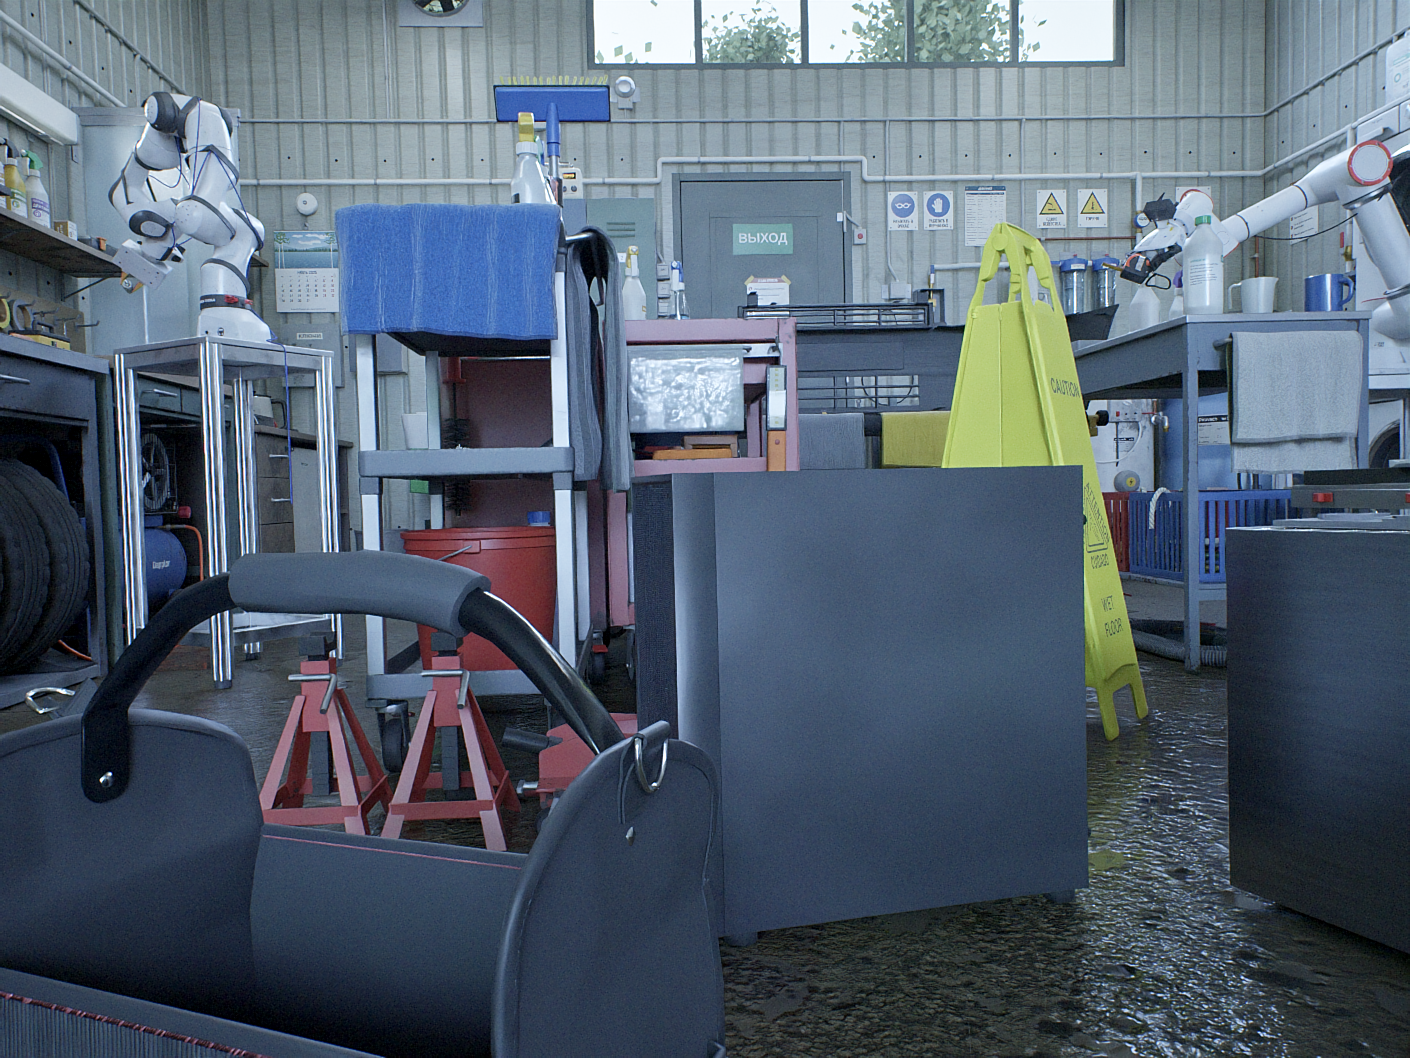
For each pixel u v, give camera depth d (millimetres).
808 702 1082
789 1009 949
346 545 5229
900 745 1110
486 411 2541
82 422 2840
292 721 1429
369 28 5192
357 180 5152
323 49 5179
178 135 2866
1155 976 1000
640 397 2874
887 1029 912
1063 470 1151
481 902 628
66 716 579
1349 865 1048
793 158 5268
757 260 5331
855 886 1101
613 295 1725
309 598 518
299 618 3019
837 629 1088
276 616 3068
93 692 606
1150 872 1266
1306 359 2445
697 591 1048
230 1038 424
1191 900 1182
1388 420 3858
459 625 495
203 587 551
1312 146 5001
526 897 387
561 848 416
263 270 5191
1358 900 1041
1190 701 2233
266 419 4658
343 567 510
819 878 1090
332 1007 677
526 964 393
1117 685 1984
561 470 1743
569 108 2389
